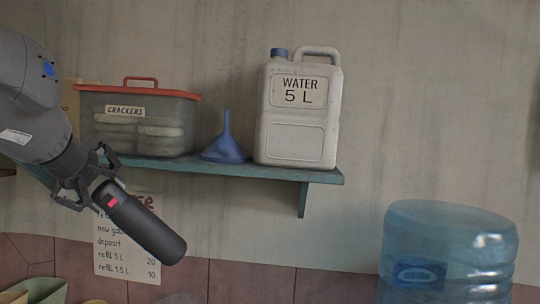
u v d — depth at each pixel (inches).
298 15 33.37
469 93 32.95
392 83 33.39
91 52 35.11
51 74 16.47
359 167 34.38
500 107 32.85
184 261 36.63
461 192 33.93
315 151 27.96
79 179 21.84
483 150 33.38
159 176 35.88
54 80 16.72
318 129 27.78
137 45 34.72
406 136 33.78
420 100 33.36
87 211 36.84
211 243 36.19
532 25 31.92
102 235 36.80
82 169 22.17
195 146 35.31
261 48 33.92
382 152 34.09
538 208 33.53
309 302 36.12
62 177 20.57
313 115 27.77
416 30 32.75
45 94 16.04
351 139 34.17
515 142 33.07
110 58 35.04
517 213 33.72
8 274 38.31
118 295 37.62
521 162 33.21
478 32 32.31
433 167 33.89
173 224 36.28
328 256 35.48
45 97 16.07
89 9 34.69
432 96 33.24
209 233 36.10
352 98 33.78
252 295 36.48
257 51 33.97
